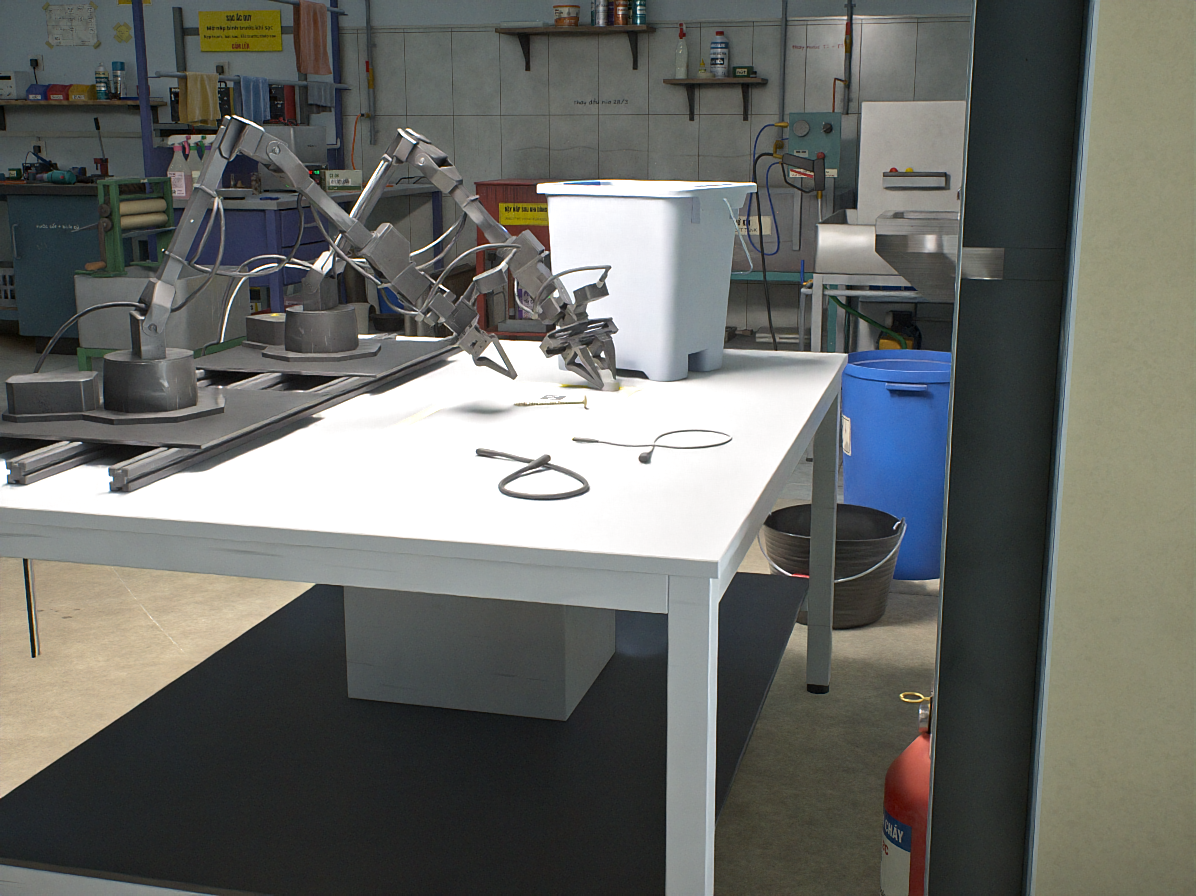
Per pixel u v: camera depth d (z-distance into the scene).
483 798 1.956
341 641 2.554
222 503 1.692
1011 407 1.499
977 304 1.486
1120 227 1.370
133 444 1.864
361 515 1.639
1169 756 1.466
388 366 2.443
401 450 1.969
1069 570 1.451
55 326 7.174
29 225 7.088
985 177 1.457
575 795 1.964
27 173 7.327
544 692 2.208
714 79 6.534
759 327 6.926
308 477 1.818
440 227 7.185
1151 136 1.346
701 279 2.521
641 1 6.575
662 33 6.747
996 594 1.545
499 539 1.543
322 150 6.427
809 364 2.682
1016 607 1.543
